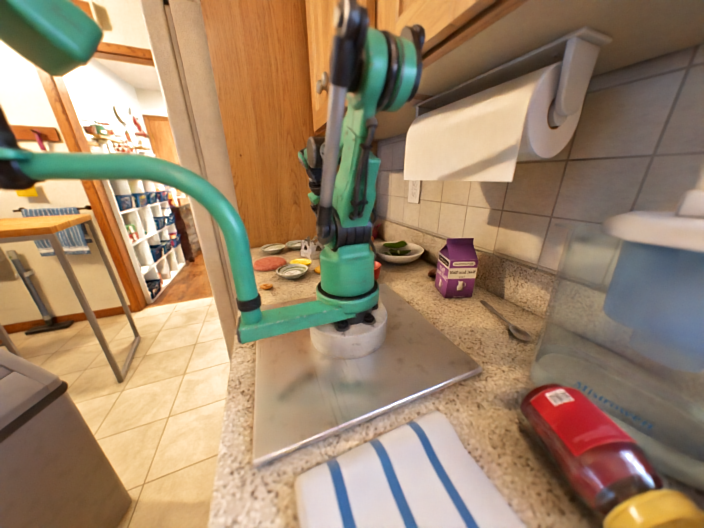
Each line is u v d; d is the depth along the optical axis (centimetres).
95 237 149.2
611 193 38.2
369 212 32.5
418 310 52.5
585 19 24.6
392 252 86.6
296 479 22.5
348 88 21.6
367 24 16.8
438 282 61.4
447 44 29.2
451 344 40.2
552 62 32.5
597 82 37.9
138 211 248.3
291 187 98.0
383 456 23.5
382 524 19.7
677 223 19.7
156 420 118.4
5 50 143.4
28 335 182.1
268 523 20.1
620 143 36.5
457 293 57.4
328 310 34.6
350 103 23.7
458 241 56.3
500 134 32.7
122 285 204.4
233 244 27.3
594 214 40.5
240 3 74.4
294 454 25.2
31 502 59.7
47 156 21.2
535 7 22.9
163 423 116.9
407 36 22.8
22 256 174.1
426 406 30.5
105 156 22.2
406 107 55.4
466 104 38.5
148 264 242.0
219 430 113.7
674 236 19.4
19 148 21.1
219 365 153.1
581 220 42.2
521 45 29.4
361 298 35.7
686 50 30.0
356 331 36.5
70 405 68.9
